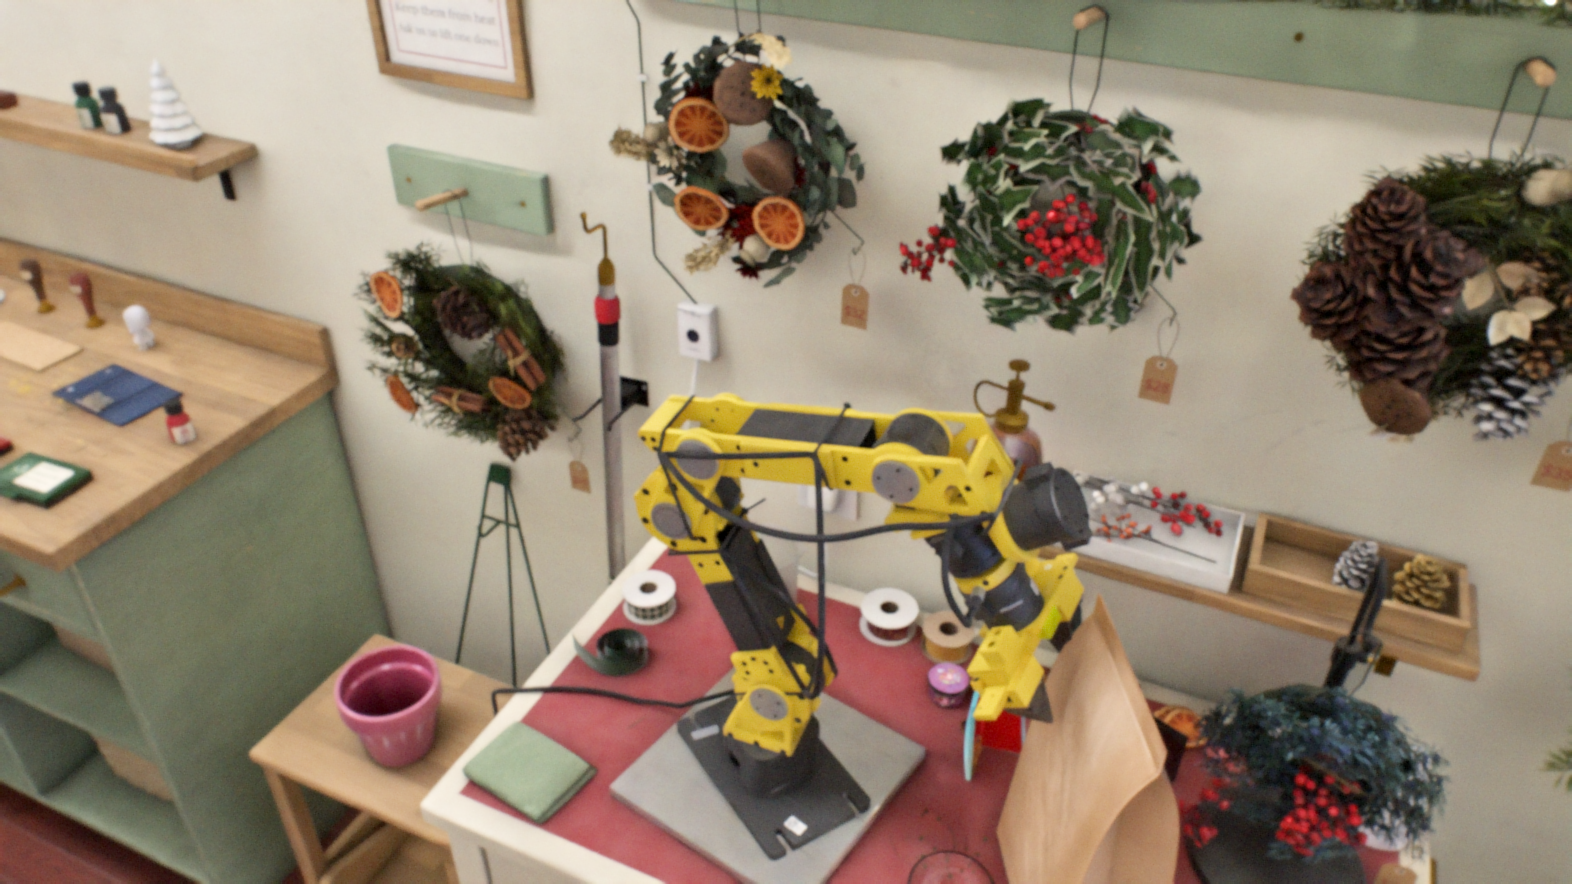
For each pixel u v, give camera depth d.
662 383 1.525
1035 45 1.078
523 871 1.268
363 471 1.913
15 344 1.825
